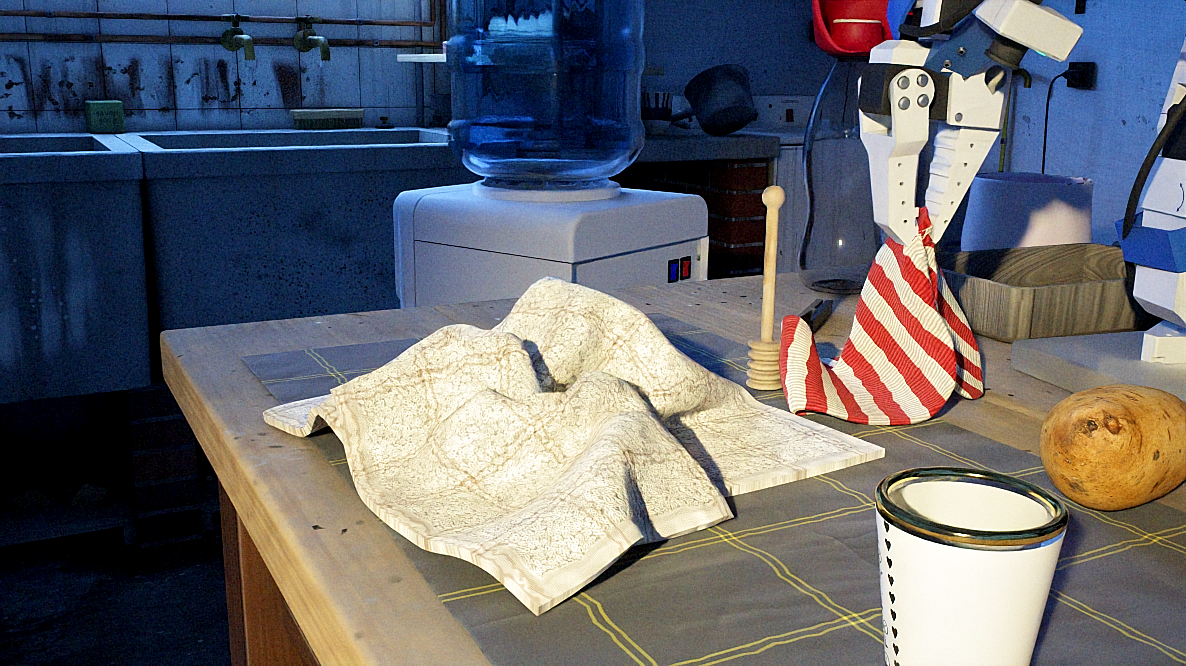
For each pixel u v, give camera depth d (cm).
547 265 138.5
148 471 222.5
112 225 205.4
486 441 45.4
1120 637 35.0
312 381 62.1
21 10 245.5
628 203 145.6
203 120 269.4
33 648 198.3
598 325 52.3
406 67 289.5
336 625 36.5
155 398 220.1
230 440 53.0
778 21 341.0
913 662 29.9
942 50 53.9
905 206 57.3
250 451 51.3
